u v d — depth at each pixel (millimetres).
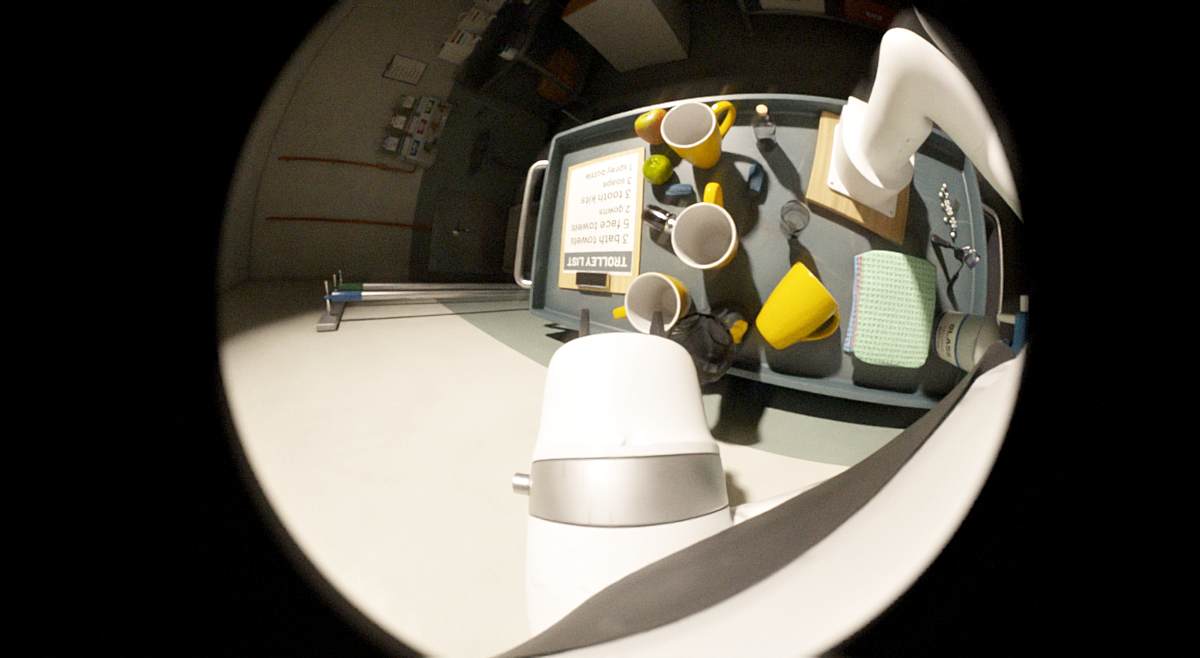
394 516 79
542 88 1517
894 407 269
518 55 1006
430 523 93
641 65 1478
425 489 122
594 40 1217
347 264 882
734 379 477
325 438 93
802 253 320
